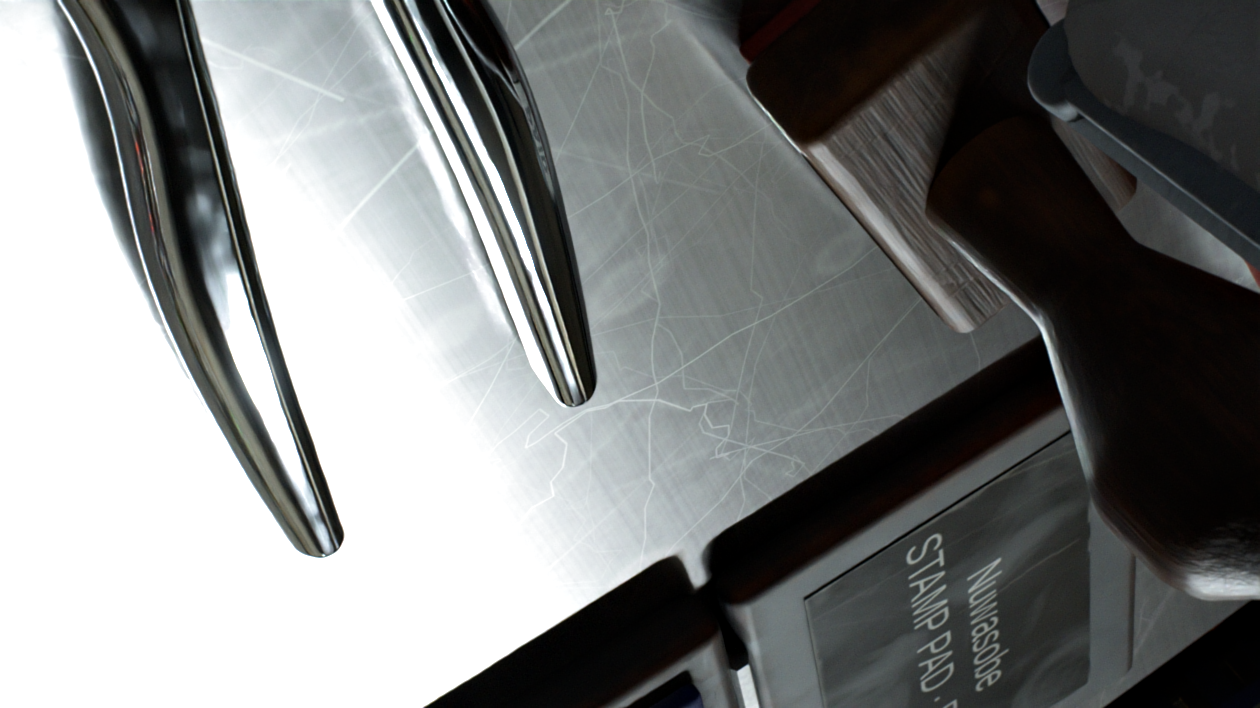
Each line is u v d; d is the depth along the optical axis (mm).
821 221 348
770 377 368
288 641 349
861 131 305
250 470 305
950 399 400
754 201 336
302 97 278
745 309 353
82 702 334
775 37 310
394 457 333
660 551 386
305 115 281
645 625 394
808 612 407
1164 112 108
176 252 270
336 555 341
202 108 256
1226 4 107
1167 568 297
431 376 325
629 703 392
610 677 390
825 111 302
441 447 337
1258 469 287
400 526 345
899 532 405
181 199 264
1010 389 407
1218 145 105
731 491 384
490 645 378
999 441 403
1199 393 291
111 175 271
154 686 340
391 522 343
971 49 306
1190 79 107
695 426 367
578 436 352
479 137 281
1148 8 110
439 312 317
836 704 436
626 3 296
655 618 394
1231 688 1505
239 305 279
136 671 336
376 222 299
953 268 338
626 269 332
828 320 366
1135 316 301
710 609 406
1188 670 1515
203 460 313
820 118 302
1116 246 311
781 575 396
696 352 354
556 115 303
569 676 391
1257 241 103
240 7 265
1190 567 295
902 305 374
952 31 301
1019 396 405
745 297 351
